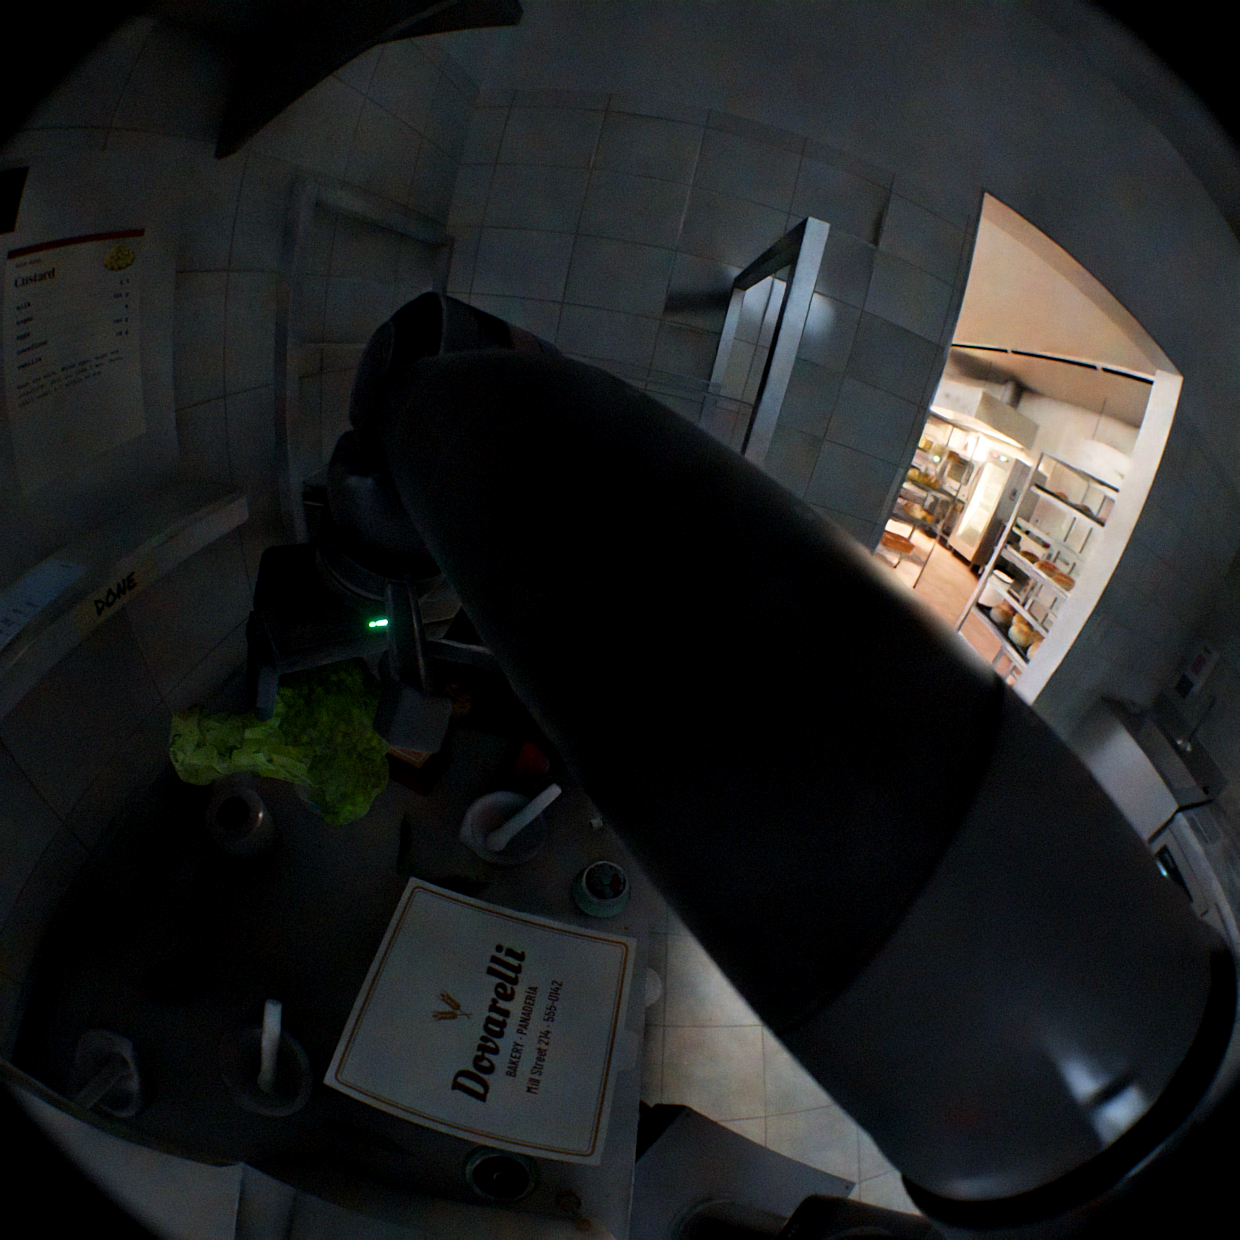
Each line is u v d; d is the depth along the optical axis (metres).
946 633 0.059
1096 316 1.678
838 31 0.360
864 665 0.053
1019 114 0.351
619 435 0.081
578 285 0.779
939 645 0.056
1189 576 0.893
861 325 0.764
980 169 0.494
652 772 0.061
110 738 0.278
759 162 0.604
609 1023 0.278
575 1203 0.166
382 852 0.457
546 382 0.095
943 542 6.561
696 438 0.085
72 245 0.093
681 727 0.058
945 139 0.475
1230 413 0.526
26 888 0.119
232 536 0.457
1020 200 0.504
